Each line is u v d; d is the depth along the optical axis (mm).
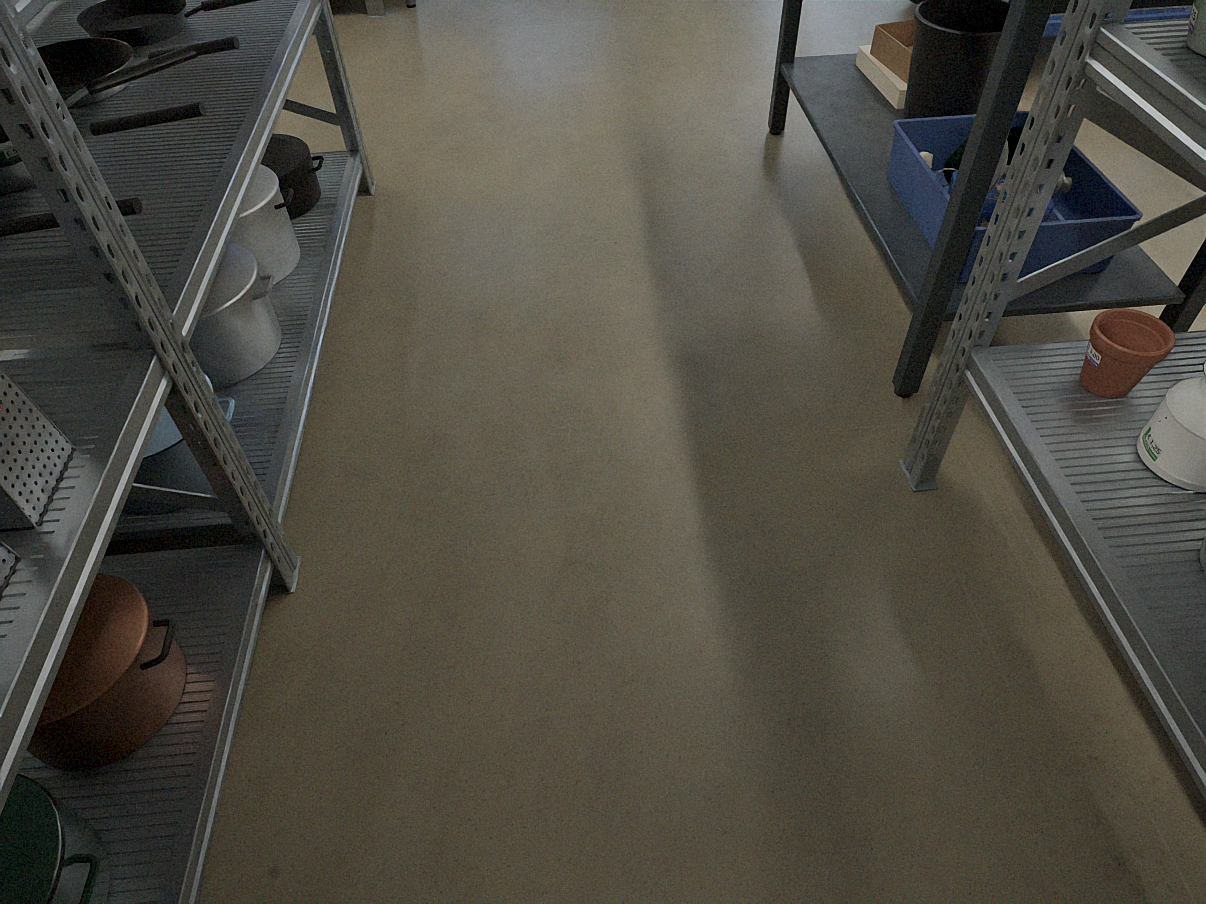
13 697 669
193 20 1671
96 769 1007
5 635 702
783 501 1416
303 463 1508
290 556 1322
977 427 1522
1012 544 1341
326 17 1834
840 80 2083
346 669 1222
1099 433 1085
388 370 1677
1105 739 1119
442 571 1337
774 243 1949
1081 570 979
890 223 1633
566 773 1108
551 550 1359
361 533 1394
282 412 1428
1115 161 2163
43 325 994
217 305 1379
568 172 2204
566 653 1230
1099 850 1024
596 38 2821
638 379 1638
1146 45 834
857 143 1858
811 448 1498
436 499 1441
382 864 1036
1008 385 1150
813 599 1281
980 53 1645
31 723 688
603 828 1058
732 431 1533
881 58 2032
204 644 1122
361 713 1174
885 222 1636
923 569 1313
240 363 1464
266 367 1511
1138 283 1479
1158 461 1023
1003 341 1685
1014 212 1049
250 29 1629
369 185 2135
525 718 1162
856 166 1789
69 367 939
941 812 1060
